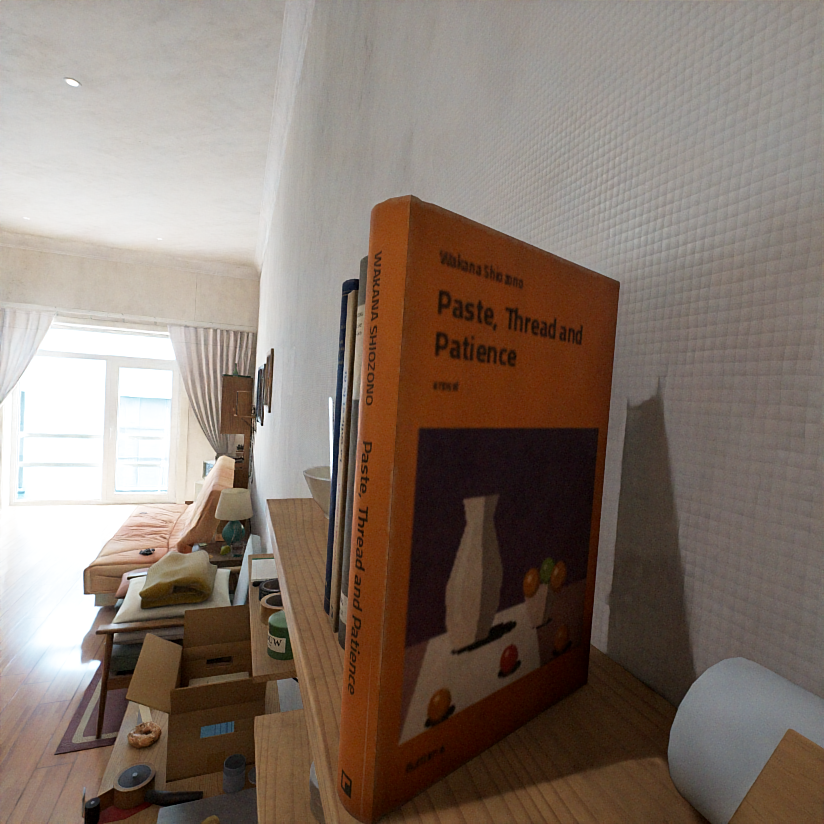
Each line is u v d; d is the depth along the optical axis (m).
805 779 0.114
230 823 1.181
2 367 5.902
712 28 0.230
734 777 0.143
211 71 2.556
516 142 0.395
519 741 0.200
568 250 0.325
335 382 1.095
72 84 2.749
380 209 0.153
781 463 0.192
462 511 0.173
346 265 1.037
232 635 1.723
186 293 6.675
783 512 0.191
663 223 0.252
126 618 2.447
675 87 0.249
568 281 0.206
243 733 1.406
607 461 0.282
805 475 0.184
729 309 0.216
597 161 0.302
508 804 0.168
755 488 0.201
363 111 0.948
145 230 5.441
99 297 6.319
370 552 0.155
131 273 6.429
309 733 0.216
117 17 2.212
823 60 0.184
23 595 3.841
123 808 1.244
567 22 0.338
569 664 0.231
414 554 0.159
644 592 0.253
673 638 0.235
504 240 0.177
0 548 4.797
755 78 0.209
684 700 0.164
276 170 3.503
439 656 0.171
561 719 0.215
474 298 0.169
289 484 1.918
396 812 0.162
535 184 0.366
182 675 1.667
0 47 2.473
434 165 0.569
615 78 0.290
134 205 4.659
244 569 2.870
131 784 1.263
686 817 0.168
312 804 0.469
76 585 4.081
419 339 0.154
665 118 0.254
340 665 0.246
